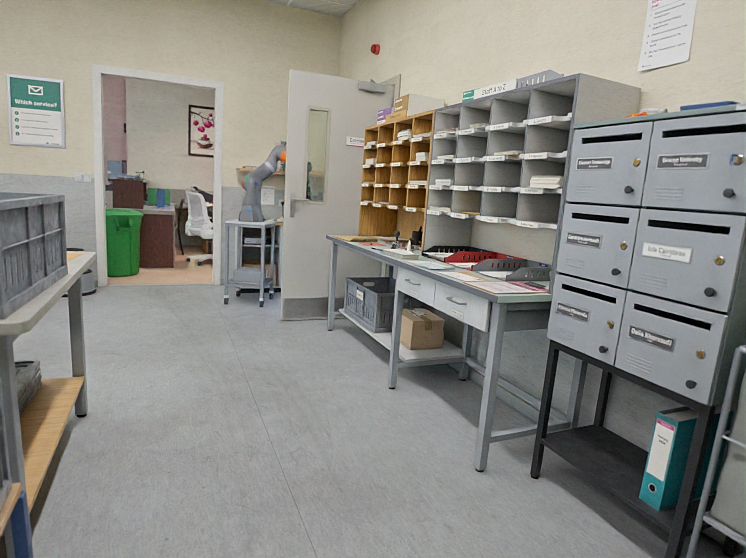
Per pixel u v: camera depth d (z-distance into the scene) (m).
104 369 2.737
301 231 3.919
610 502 1.817
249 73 4.933
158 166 7.858
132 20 4.420
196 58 4.705
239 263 4.686
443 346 3.060
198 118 7.947
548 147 2.070
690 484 1.344
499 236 2.704
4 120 4.172
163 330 3.529
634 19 1.912
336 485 1.818
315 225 3.952
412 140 2.948
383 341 3.078
